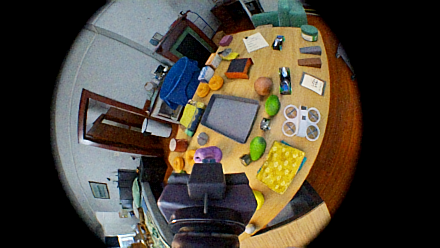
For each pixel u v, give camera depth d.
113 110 2.788
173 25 0.962
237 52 0.489
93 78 0.784
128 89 1.340
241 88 0.423
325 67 0.145
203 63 1.832
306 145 0.199
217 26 1.872
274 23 0.548
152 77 1.564
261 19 0.594
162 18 0.905
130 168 1.790
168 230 0.943
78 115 0.712
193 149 0.544
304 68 0.221
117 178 1.564
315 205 0.132
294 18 0.222
